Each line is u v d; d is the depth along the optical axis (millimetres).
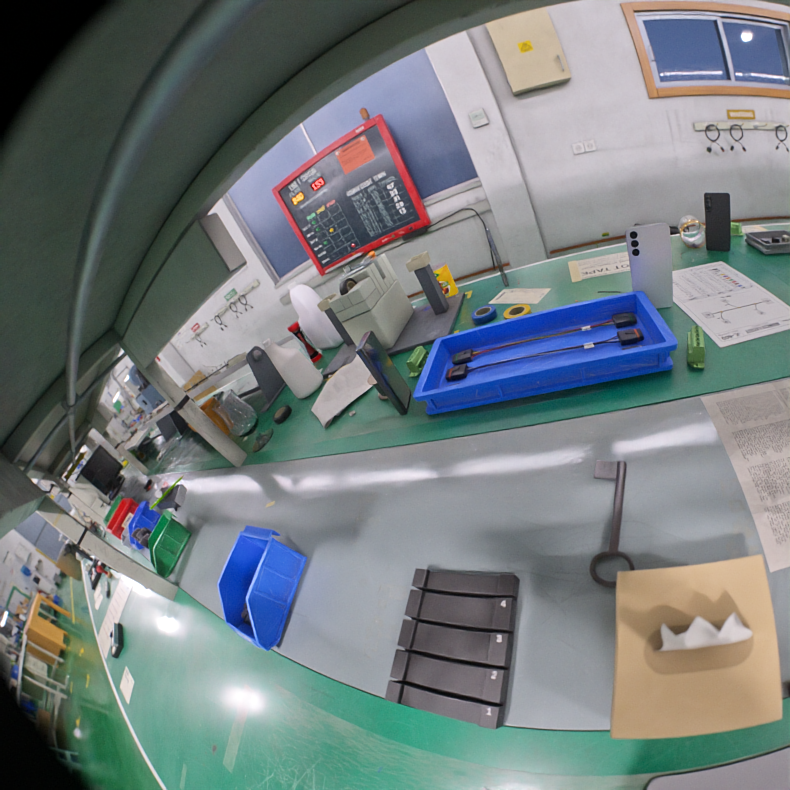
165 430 1311
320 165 1878
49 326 141
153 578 374
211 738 181
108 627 370
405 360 720
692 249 658
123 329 374
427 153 1938
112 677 243
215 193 228
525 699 199
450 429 489
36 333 120
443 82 1348
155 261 277
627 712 125
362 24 124
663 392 388
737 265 541
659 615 163
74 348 158
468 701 199
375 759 174
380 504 426
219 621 339
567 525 313
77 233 101
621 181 1895
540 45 1180
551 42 1154
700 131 1460
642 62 1196
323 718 213
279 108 172
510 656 229
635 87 1356
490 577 286
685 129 1485
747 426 299
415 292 2801
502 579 275
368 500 440
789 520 209
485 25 1134
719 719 97
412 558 346
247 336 3329
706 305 479
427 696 210
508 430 445
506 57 1267
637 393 404
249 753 172
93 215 70
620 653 156
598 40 1151
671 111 1417
